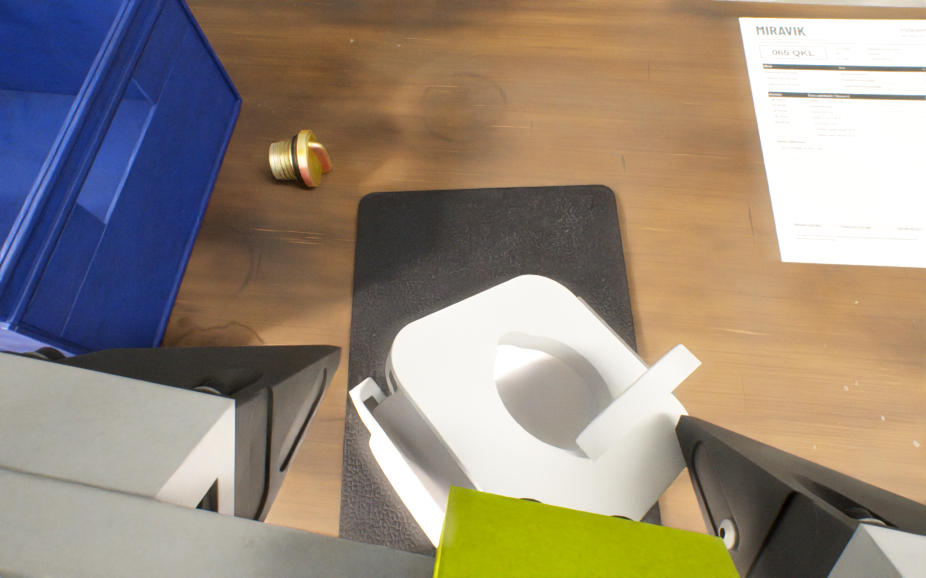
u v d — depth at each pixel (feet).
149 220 1.447
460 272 1.591
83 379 0.247
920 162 1.700
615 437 0.362
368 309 1.556
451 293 1.567
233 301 1.593
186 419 0.235
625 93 1.845
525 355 0.596
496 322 0.492
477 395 0.428
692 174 1.714
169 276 1.557
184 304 1.594
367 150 1.786
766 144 1.743
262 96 1.888
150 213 1.448
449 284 1.578
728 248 1.612
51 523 0.175
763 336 1.505
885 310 1.523
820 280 1.564
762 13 1.968
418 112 1.839
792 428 1.409
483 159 1.758
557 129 1.795
